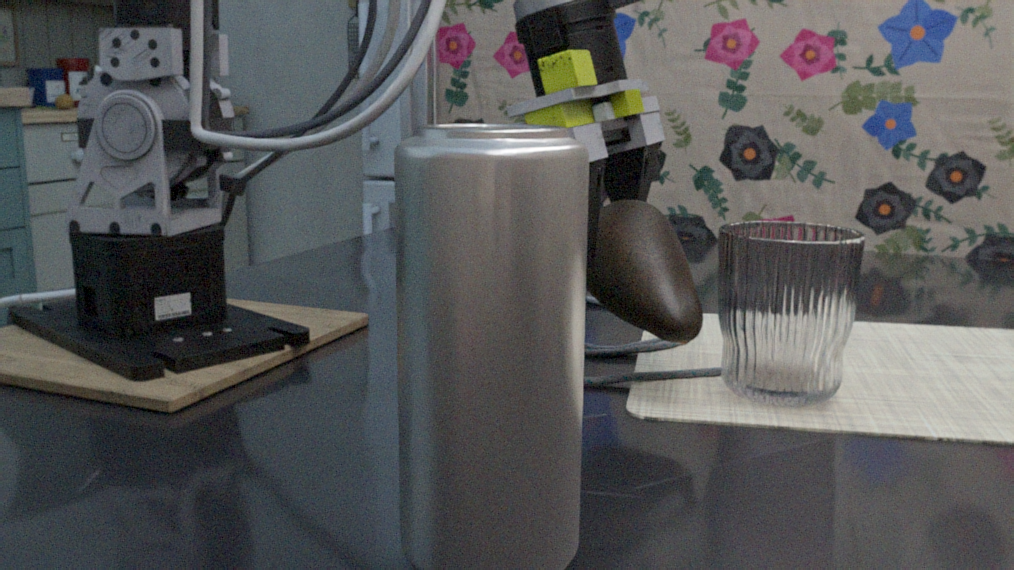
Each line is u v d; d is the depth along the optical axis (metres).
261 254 3.273
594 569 0.359
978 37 1.005
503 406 0.303
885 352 0.654
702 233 1.158
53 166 2.411
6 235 2.122
